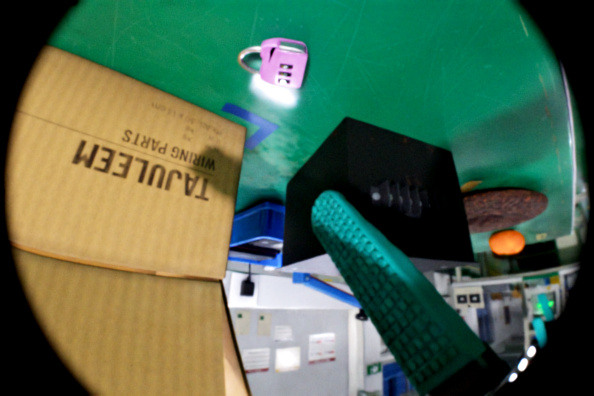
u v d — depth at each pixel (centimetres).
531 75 15.4
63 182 13.1
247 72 17.3
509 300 332.9
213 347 14.3
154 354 12.2
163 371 11.9
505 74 15.7
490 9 11.8
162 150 17.5
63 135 13.7
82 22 13.1
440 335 6.0
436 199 19.5
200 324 14.7
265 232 37.1
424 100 18.9
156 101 18.2
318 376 358.4
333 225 10.1
